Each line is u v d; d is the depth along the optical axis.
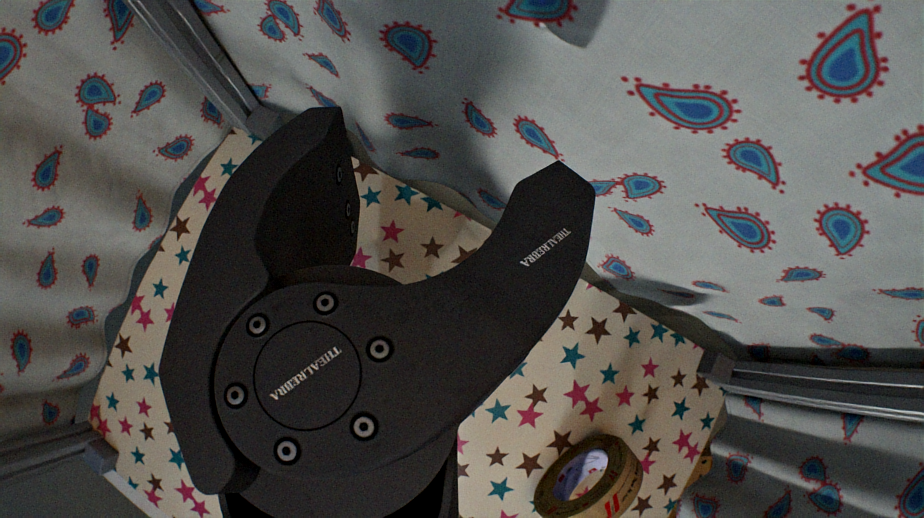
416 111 0.317
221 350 0.070
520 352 0.076
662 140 0.208
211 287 0.078
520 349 0.076
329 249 0.145
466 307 0.080
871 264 0.161
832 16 0.083
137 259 0.435
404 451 0.064
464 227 0.484
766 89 0.135
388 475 0.072
